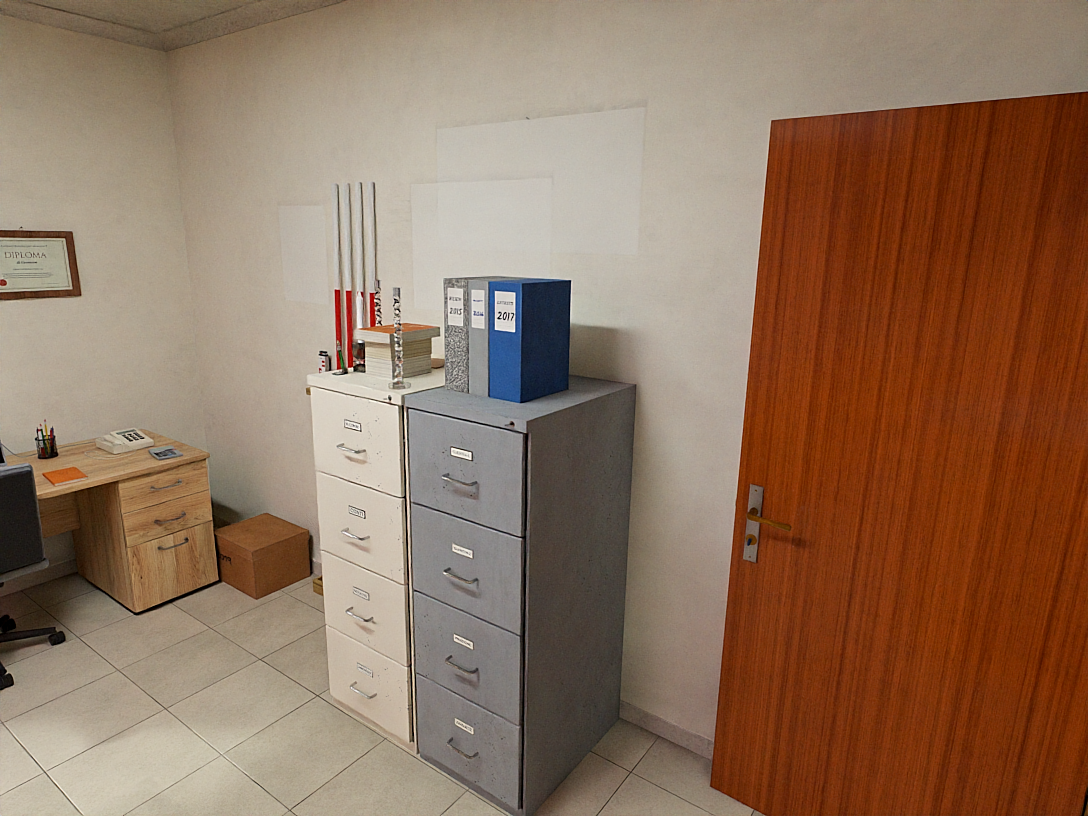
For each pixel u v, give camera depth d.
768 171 1.814
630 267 2.253
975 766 1.759
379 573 2.308
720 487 2.208
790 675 2.032
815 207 1.758
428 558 2.144
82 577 3.601
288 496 3.721
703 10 1.966
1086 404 1.488
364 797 2.222
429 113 2.639
